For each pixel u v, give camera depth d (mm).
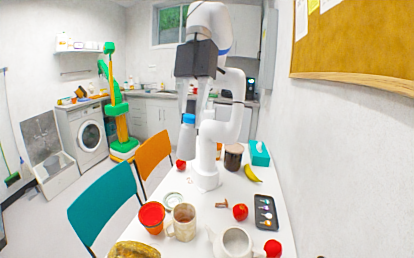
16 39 577
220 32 344
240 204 479
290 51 687
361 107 192
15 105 769
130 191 689
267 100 1312
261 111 1617
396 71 82
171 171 726
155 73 2677
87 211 429
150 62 2637
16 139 813
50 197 1034
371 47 135
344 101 255
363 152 178
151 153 929
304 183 432
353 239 149
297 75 548
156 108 2218
